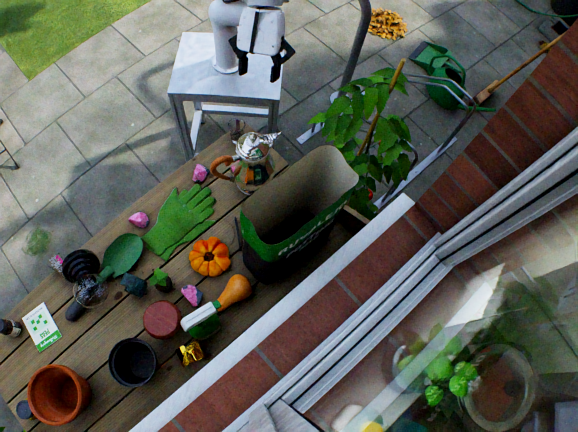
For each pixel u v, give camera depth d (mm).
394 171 1353
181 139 1791
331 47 2311
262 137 972
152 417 828
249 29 796
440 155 2180
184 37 1517
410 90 2266
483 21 2453
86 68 2236
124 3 2363
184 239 1126
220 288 1109
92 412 1030
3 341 1057
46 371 934
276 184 844
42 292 1089
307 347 845
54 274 1101
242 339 867
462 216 797
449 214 829
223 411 814
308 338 849
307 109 2204
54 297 1088
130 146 2126
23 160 2097
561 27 2430
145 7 2352
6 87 2206
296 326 853
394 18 2365
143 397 1044
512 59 2385
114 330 1076
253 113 2033
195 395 836
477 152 641
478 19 2454
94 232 2022
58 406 984
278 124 2177
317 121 1133
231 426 807
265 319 877
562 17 2366
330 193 979
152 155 2117
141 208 1148
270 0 734
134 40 2286
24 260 1981
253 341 863
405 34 2369
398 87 976
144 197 1155
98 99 2187
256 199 835
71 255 1010
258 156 968
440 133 2210
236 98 1473
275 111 1537
